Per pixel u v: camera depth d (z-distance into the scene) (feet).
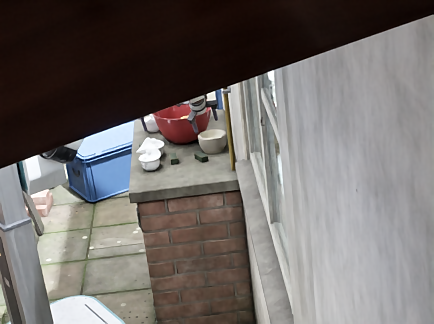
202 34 0.827
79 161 17.676
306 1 0.822
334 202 3.416
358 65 2.591
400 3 0.830
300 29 0.833
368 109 2.526
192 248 11.550
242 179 9.336
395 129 2.213
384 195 2.449
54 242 16.220
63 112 0.847
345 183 3.097
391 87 2.198
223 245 11.568
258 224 8.247
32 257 10.704
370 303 2.874
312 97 3.671
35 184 10.405
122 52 0.828
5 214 10.376
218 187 11.180
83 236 16.337
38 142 0.857
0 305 14.198
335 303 3.732
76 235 16.408
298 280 5.255
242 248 11.608
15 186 10.363
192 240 11.504
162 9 0.815
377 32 0.842
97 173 17.634
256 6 0.821
